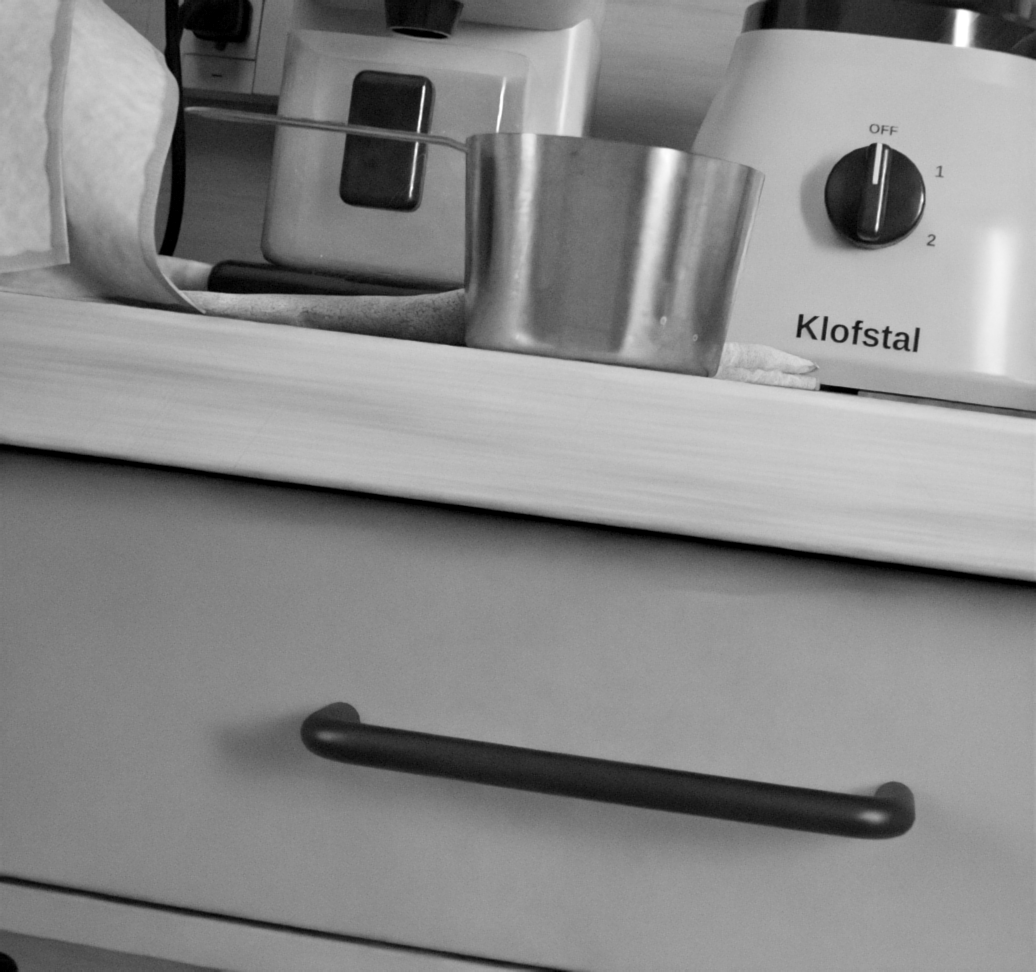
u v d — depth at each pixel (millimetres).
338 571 646
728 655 631
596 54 981
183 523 652
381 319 687
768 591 629
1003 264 837
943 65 851
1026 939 620
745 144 862
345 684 646
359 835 646
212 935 655
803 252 844
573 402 602
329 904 648
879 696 625
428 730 643
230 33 1064
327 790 647
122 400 619
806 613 627
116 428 620
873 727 625
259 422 614
